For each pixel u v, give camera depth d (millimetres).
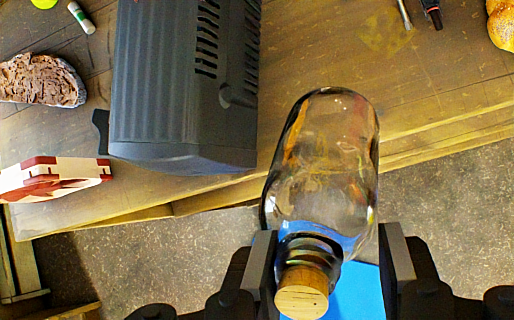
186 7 395
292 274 137
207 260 1543
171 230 1595
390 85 470
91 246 1719
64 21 629
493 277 1225
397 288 122
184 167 415
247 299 121
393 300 123
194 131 394
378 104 474
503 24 405
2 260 1625
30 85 631
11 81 645
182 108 394
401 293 122
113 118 421
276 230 158
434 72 454
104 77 599
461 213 1264
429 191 1298
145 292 1629
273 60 516
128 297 1655
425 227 1299
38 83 625
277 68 514
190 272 1565
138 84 407
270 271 138
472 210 1253
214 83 417
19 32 662
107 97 597
